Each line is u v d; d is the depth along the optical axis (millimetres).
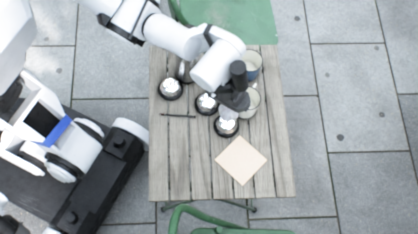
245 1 1879
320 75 2284
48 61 2229
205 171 1436
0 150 1696
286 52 2325
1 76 965
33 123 1321
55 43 2271
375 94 2258
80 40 2285
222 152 1461
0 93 1051
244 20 1842
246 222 1975
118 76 2218
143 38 1075
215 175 1432
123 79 2214
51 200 1798
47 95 1295
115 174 1831
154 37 1028
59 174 1408
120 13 1037
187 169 1435
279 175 1444
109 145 1856
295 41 2354
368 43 2376
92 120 1940
